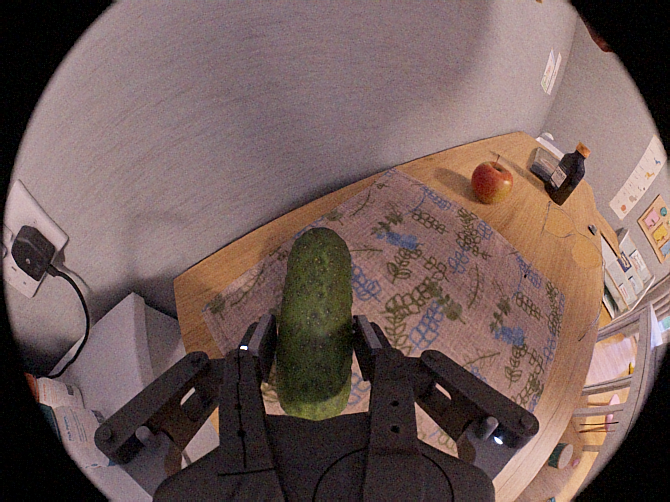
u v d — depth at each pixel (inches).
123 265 5.15
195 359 2.17
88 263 3.63
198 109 3.98
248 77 4.14
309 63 4.74
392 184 9.37
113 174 3.16
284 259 7.09
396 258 6.97
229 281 6.65
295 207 9.72
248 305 6.10
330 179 9.69
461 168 10.62
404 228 7.76
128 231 4.67
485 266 6.59
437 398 2.57
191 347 5.17
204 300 6.20
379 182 9.47
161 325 6.86
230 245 7.59
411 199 8.74
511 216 8.27
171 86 2.87
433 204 8.56
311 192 9.61
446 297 6.05
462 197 8.96
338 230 7.74
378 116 8.14
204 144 4.95
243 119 5.18
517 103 14.54
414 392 2.70
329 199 8.86
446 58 6.56
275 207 8.95
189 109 3.78
